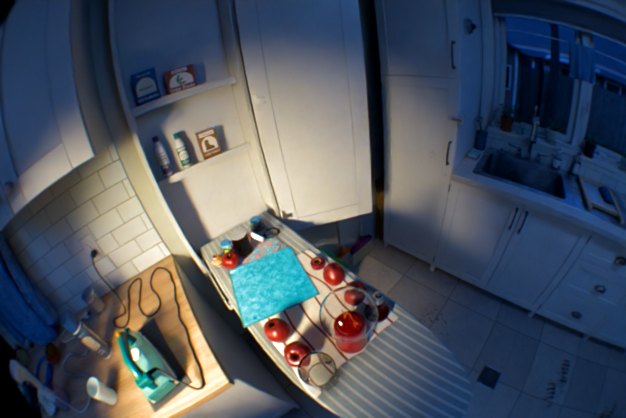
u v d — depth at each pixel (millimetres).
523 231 978
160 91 606
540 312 998
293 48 689
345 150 939
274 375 1081
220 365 436
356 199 1078
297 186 963
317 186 988
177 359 423
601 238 602
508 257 1101
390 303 579
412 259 1810
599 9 346
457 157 1201
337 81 789
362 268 1802
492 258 1193
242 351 878
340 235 1542
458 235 1339
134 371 268
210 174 859
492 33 1044
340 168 975
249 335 1294
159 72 576
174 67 609
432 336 470
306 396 961
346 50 734
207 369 414
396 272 1719
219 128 826
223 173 901
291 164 907
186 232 842
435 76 1004
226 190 934
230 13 579
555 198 838
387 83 1224
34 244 297
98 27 328
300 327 540
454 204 1265
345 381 404
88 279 515
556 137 1036
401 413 317
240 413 544
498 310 1233
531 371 762
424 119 1178
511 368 844
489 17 984
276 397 667
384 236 1881
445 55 914
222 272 728
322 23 665
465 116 1012
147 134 623
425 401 330
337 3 635
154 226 738
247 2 557
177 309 575
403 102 1221
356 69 779
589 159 873
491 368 907
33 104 147
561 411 394
